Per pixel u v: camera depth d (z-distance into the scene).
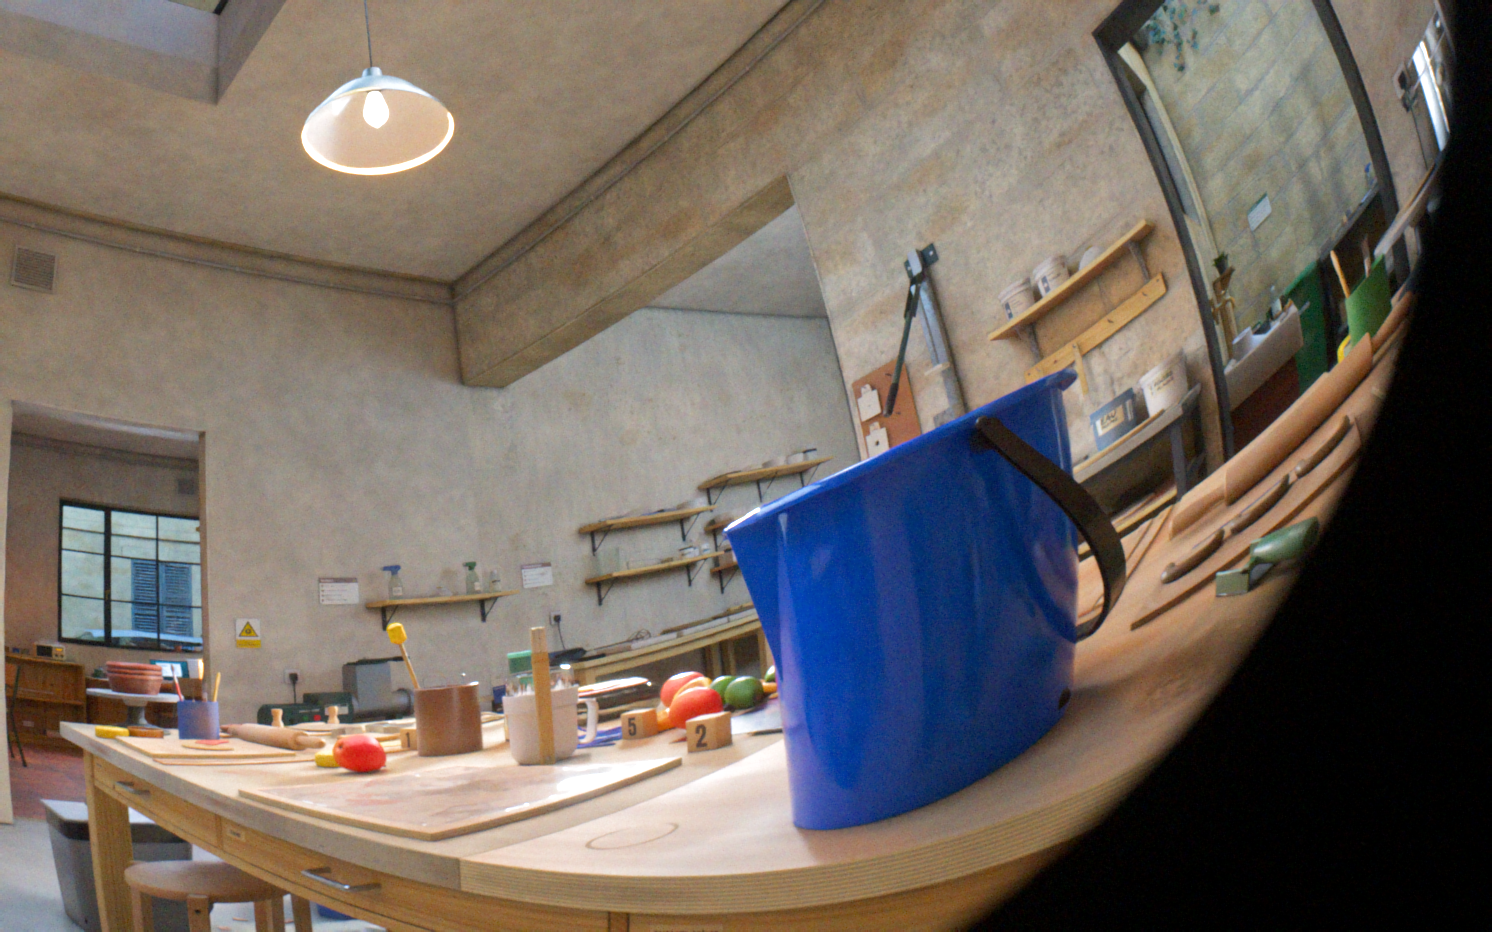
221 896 0.831
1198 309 1.369
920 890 0.126
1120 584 0.223
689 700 0.818
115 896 1.045
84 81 3.659
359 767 0.909
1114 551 0.230
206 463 3.913
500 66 3.710
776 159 3.350
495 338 4.725
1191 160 3.712
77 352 4.001
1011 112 2.352
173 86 3.773
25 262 4.176
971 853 0.110
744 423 5.542
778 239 5.291
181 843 1.381
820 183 3.100
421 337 4.944
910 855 0.145
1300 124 2.649
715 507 4.648
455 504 4.299
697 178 3.745
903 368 2.431
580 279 4.250
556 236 4.537
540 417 4.910
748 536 0.434
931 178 2.612
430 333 4.989
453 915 0.411
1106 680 0.192
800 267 5.722
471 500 4.353
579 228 4.387
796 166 3.242
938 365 2.179
